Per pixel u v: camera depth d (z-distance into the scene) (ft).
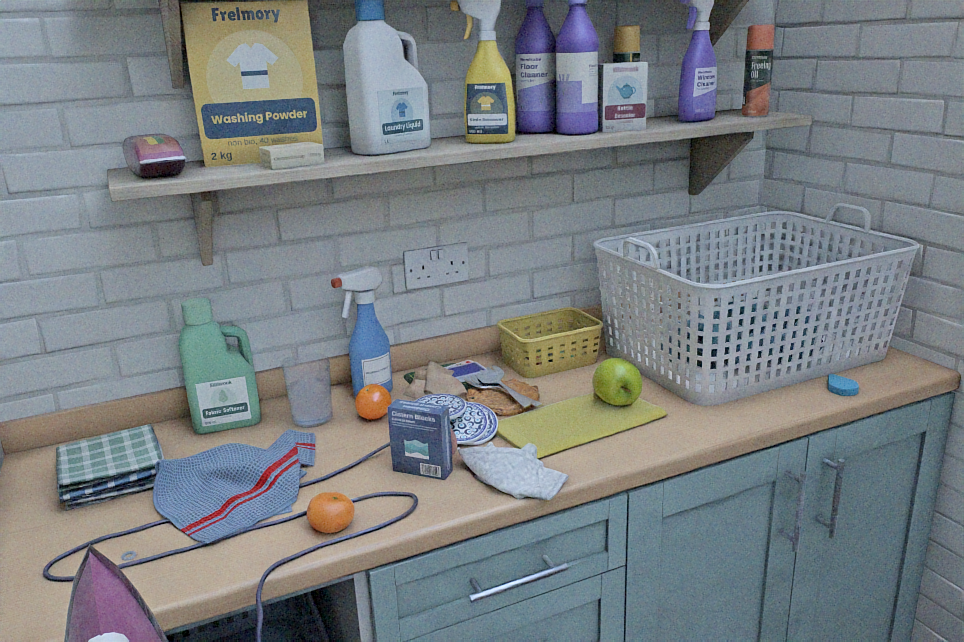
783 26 6.185
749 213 6.719
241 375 4.859
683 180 6.325
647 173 6.163
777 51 6.272
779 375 5.158
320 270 5.303
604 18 5.623
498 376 5.322
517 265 5.922
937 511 5.696
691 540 4.718
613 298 5.905
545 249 5.983
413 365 5.740
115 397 4.989
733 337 4.834
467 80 4.850
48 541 3.905
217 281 5.040
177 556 3.747
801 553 5.159
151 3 4.436
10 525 4.051
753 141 6.512
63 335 4.752
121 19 4.404
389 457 4.549
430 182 5.439
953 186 5.143
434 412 4.178
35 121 4.378
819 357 5.252
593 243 5.663
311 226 5.185
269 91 4.448
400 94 4.629
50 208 4.531
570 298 6.220
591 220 6.080
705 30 5.440
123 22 4.413
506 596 4.203
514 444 4.577
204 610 3.488
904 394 5.117
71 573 3.658
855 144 5.770
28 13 4.223
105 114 4.504
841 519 5.275
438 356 5.805
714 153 6.010
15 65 4.263
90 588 2.279
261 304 5.207
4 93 4.277
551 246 5.997
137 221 4.740
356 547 3.757
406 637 4.004
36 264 4.586
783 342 5.044
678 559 4.720
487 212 5.699
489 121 4.877
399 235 5.465
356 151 4.716
